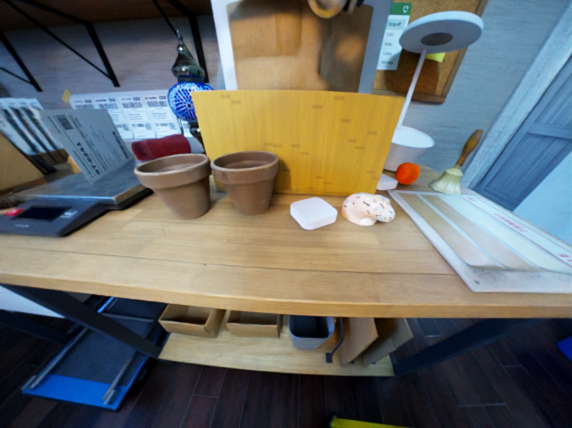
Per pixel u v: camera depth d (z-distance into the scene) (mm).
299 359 688
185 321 793
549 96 1731
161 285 184
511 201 2119
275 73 252
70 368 624
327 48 229
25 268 192
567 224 964
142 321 799
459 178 396
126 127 634
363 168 334
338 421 520
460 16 297
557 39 405
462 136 596
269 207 331
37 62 502
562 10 377
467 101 526
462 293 183
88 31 453
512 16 394
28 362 728
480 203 363
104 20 433
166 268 204
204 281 192
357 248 243
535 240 255
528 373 742
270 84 262
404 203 349
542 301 172
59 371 613
